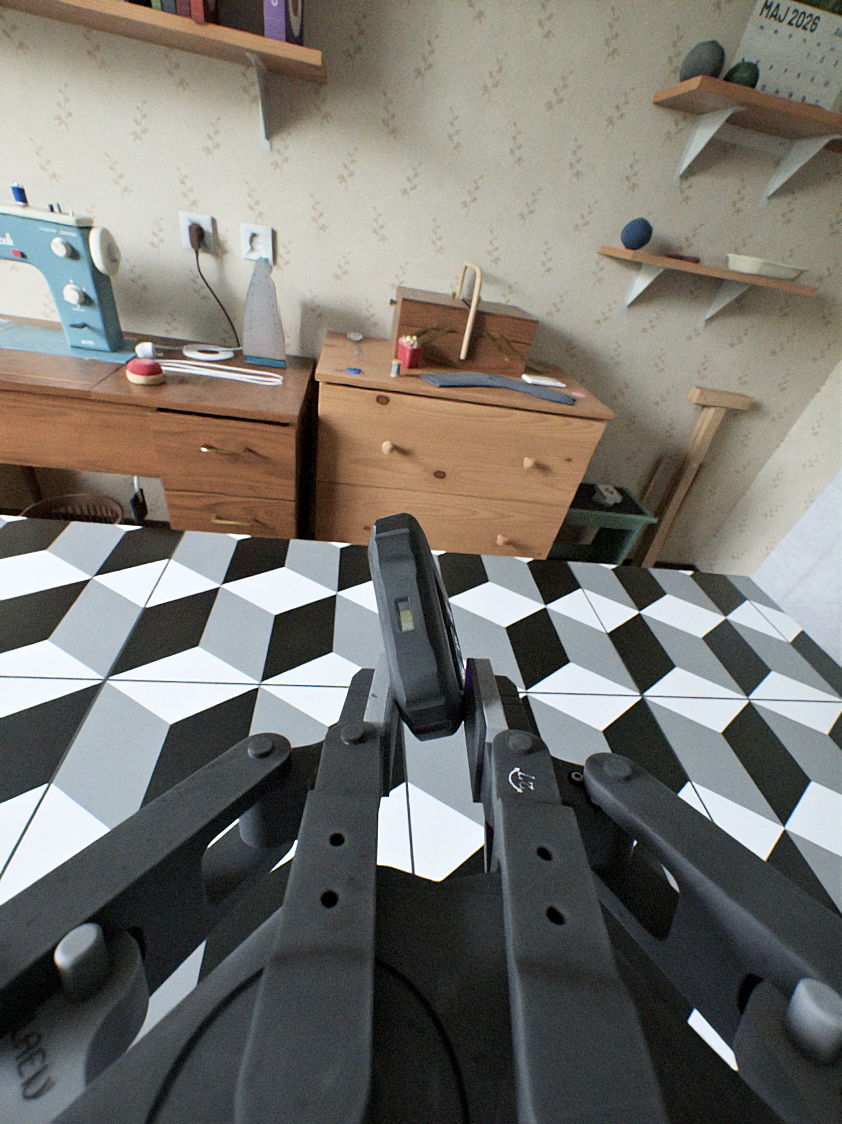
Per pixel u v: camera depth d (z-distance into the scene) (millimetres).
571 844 68
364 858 65
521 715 116
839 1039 53
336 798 75
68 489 1594
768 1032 57
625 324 1392
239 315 1295
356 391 1031
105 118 1025
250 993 54
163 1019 53
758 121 1054
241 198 1132
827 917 64
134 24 844
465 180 1144
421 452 1140
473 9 965
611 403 1551
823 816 448
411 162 1114
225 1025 51
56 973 58
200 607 532
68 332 1071
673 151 1140
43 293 1225
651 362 1473
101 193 1105
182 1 819
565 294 1327
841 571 1353
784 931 62
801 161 1122
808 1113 50
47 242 961
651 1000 55
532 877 63
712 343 1450
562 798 90
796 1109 52
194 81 1000
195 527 1151
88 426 985
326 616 553
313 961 50
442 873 357
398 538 118
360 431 1093
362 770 88
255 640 507
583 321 1377
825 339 1470
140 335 1260
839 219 1261
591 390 1517
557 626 605
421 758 429
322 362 1062
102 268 1002
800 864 407
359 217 1174
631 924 83
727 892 67
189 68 987
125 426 992
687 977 73
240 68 993
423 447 1132
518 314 1179
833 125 989
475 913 64
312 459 1595
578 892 61
